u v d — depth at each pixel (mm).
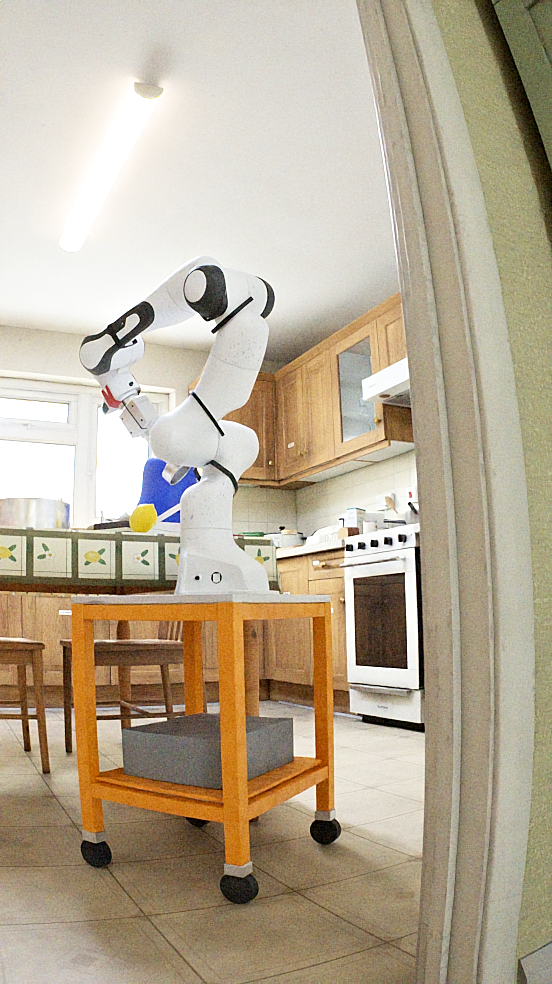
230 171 2852
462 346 725
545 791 662
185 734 1267
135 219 3208
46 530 1489
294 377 4603
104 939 869
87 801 1244
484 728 645
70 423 4601
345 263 3734
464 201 753
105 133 2514
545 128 825
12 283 3764
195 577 1371
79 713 1284
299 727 3100
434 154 773
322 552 3606
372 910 1000
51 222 3161
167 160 2743
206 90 2298
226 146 2667
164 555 1654
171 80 2225
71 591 2689
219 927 950
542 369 773
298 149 2700
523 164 862
